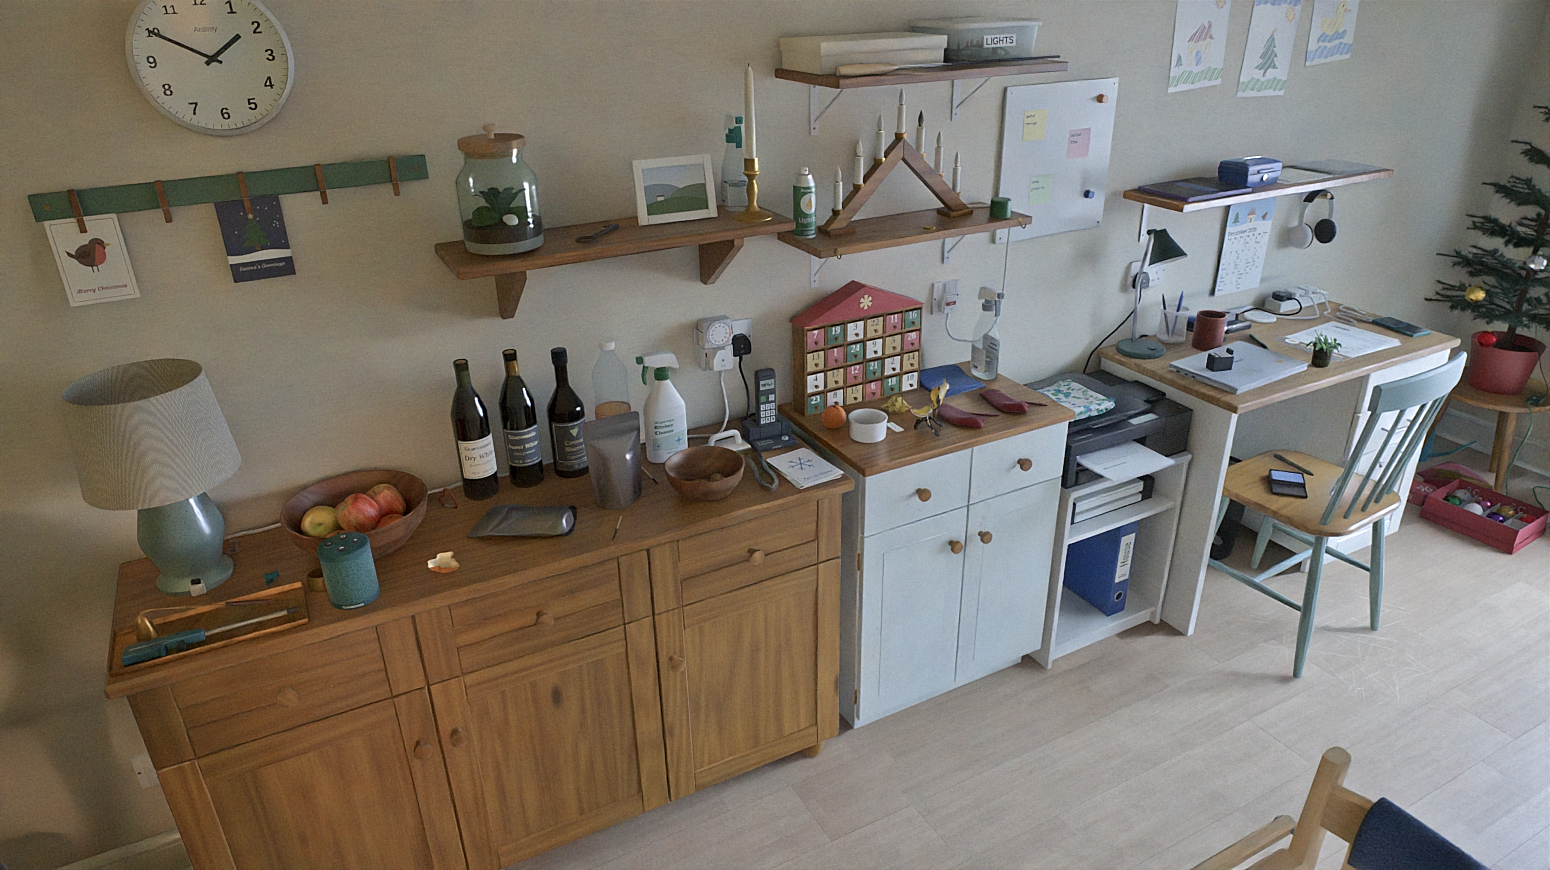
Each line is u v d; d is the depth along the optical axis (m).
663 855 2.215
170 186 1.691
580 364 2.196
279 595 1.764
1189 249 3.005
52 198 1.618
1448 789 2.338
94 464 1.595
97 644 1.930
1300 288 3.274
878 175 2.268
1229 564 3.228
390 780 1.882
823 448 2.334
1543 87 3.478
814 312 2.351
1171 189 2.726
